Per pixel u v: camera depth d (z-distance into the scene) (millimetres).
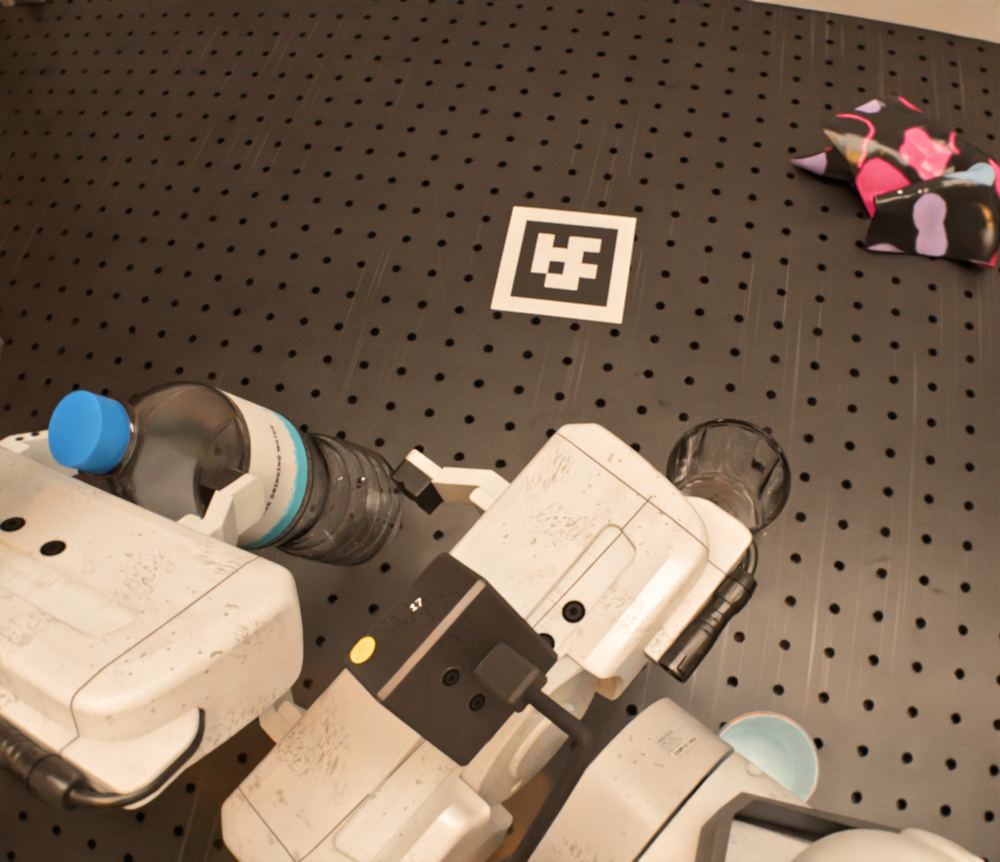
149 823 462
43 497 270
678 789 244
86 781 196
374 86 672
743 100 628
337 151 654
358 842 276
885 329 539
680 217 589
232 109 681
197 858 452
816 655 464
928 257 563
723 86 636
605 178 616
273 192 637
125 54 731
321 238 614
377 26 703
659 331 555
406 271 594
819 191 588
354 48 694
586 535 307
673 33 665
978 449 500
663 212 593
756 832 235
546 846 250
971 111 607
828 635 467
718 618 296
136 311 607
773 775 430
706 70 645
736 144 611
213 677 220
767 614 476
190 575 242
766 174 598
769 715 403
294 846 277
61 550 247
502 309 573
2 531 253
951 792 424
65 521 260
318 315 587
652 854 235
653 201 597
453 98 657
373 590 506
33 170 683
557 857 248
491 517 319
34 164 686
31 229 655
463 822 261
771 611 476
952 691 446
